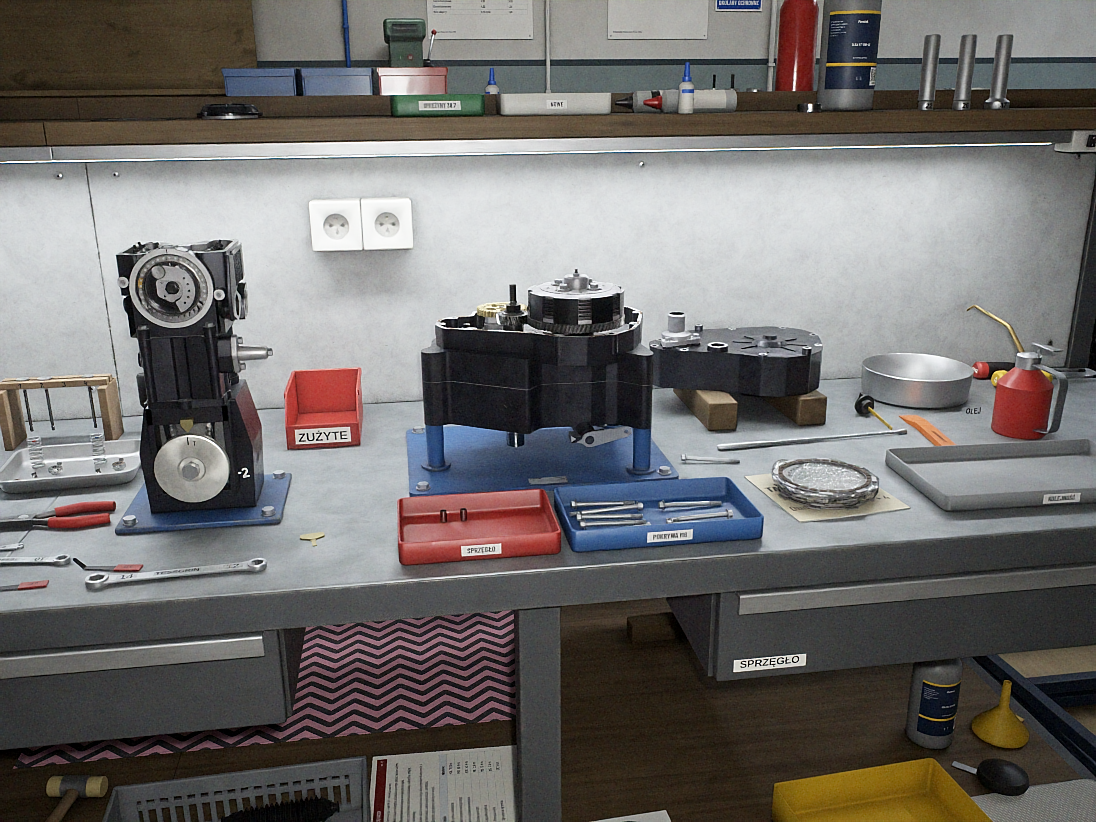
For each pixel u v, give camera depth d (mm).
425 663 2114
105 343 1537
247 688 1076
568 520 1111
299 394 1561
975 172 1666
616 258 1618
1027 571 1146
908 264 1699
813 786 1653
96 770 1789
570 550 1101
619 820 1650
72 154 1319
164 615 1007
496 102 1472
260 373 1588
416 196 1540
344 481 1304
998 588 1144
